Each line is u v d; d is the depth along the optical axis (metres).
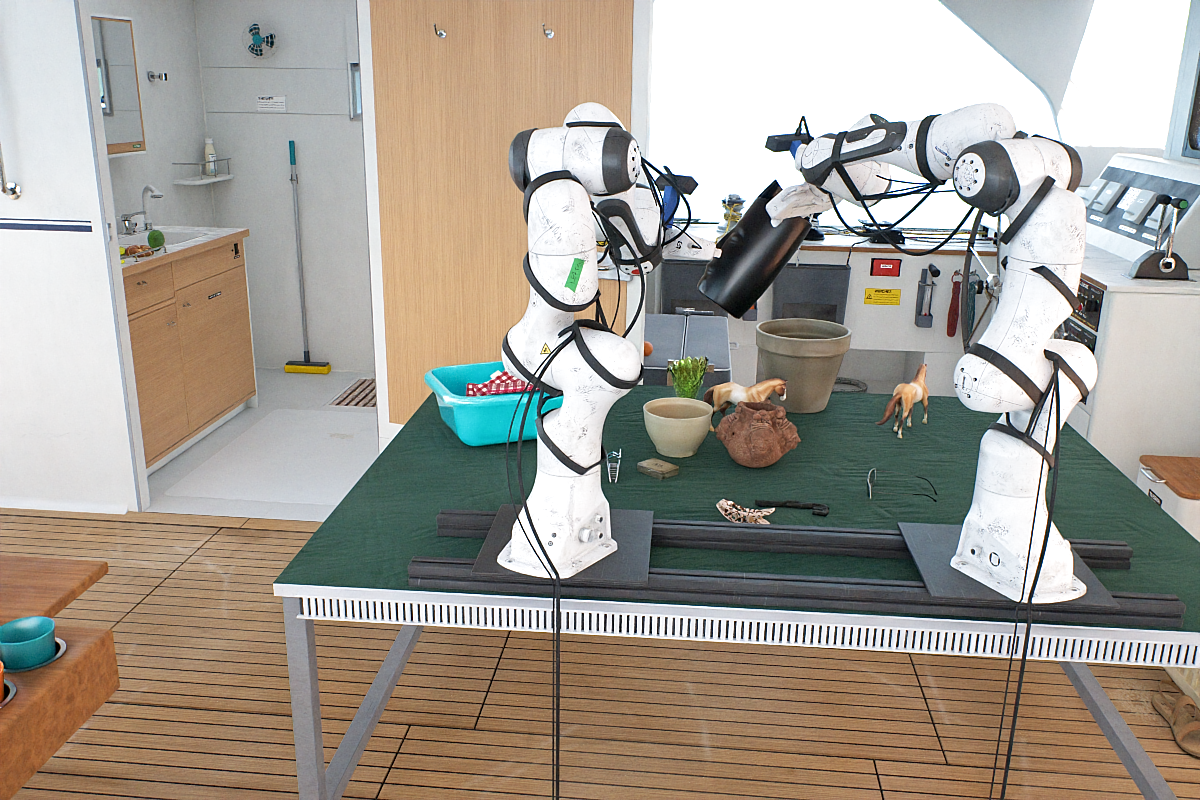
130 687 2.709
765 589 1.712
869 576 1.831
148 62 4.759
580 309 1.683
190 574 3.327
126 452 3.727
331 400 5.137
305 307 5.563
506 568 1.735
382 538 1.949
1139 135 4.965
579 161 1.640
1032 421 1.660
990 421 2.693
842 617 1.695
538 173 1.659
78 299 3.571
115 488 3.774
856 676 2.817
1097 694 2.359
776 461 2.330
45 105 3.383
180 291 4.214
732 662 2.875
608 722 2.596
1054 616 1.685
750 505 2.131
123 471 3.750
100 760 2.420
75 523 3.688
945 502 2.163
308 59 5.178
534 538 1.724
